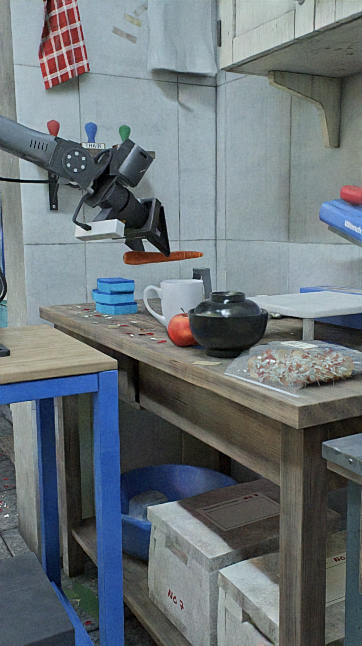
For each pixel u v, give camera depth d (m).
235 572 1.108
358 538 0.669
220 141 1.878
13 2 1.571
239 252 1.839
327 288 1.320
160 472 1.810
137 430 1.892
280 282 1.682
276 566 1.123
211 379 0.909
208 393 0.997
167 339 1.167
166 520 1.303
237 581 1.082
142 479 1.790
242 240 1.823
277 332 1.236
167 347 1.092
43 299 1.701
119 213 1.139
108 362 1.007
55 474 1.408
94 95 1.698
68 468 1.674
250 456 0.907
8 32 1.603
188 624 1.241
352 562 0.681
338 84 1.423
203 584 1.177
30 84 1.614
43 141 1.069
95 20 1.675
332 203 1.277
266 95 1.669
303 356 0.846
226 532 1.245
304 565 0.814
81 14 1.655
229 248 1.883
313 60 1.265
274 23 1.169
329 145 1.436
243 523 1.279
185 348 1.082
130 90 1.746
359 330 1.243
